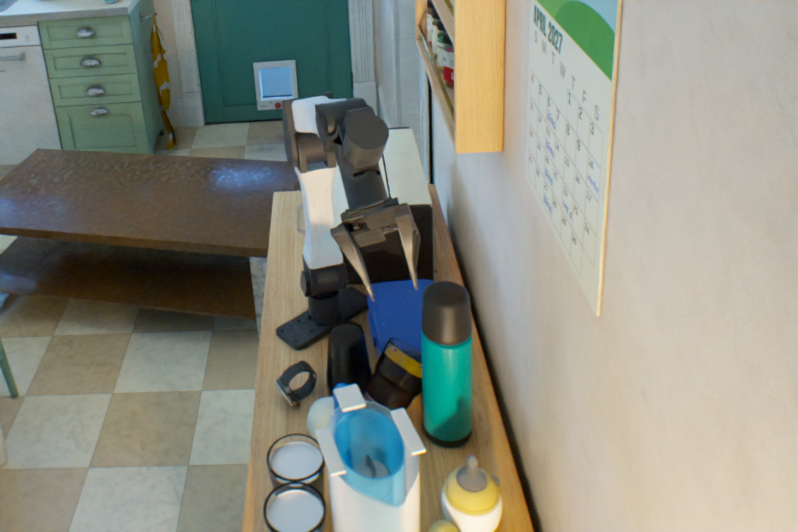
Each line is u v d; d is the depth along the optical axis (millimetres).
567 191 913
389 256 1635
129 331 2958
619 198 758
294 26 4401
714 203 565
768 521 518
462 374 1208
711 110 561
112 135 4029
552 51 940
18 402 2665
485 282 1520
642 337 721
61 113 3992
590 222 836
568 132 895
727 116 539
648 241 692
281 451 1150
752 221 514
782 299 484
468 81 1236
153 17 4021
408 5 3072
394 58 3157
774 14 474
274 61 4472
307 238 1490
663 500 695
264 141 4354
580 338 915
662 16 634
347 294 1620
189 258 3080
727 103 537
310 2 4348
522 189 1161
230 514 2195
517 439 1310
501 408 1435
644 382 723
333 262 1477
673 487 671
